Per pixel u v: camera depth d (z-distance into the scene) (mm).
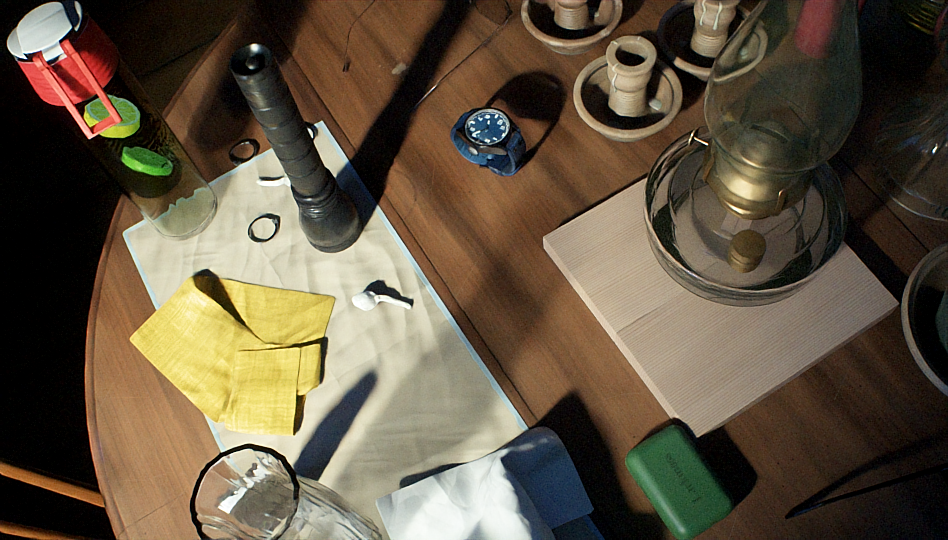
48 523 1459
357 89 828
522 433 670
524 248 738
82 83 572
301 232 766
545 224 745
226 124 827
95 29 568
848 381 662
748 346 661
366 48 849
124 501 680
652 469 621
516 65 821
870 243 709
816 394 660
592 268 701
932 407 647
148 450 696
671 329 673
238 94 842
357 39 855
